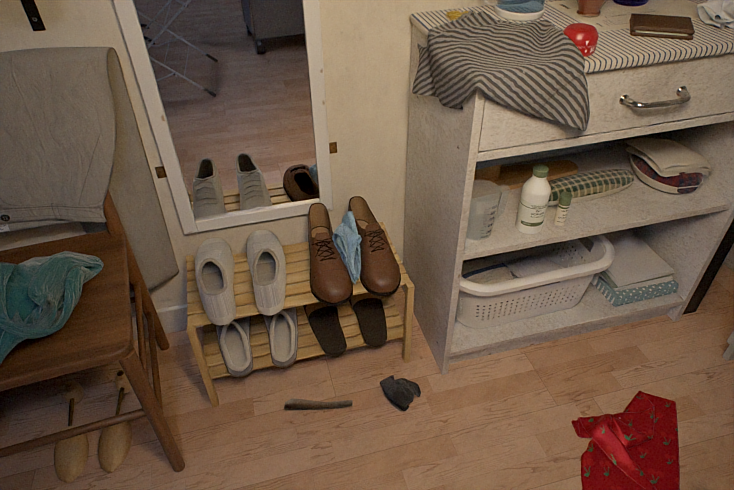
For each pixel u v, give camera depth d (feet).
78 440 4.328
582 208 4.438
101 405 4.705
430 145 4.085
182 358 5.082
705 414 4.557
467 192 3.610
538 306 4.876
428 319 4.985
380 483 4.131
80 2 3.440
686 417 4.537
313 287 4.294
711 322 5.336
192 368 4.990
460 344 4.770
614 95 3.426
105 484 4.166
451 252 4.053
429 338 5.067
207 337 4.867
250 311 4.206
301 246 4.809
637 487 4.073
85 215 3.932
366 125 4.506
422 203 4.534
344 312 5.077
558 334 5.142
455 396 4.715
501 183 4.659
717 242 4.702
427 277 4.776
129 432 4.431
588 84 3.322
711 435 4.411
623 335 5.221
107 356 3.259
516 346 5.085
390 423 4.521
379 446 4.364
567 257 5.326
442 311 4.529
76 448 4.284
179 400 4.728
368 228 4.462
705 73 3.508
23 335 3.146
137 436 4.470
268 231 4.681
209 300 3.916
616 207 4.441
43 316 3.228
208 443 4.409
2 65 3.316
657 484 4.097
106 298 3.623
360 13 3.926
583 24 3.225
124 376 4.736
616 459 4.227
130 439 4.419
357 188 4.883
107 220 4.056
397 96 4.415
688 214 4.403
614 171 4.545
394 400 4.600
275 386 4.822
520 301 4.732
